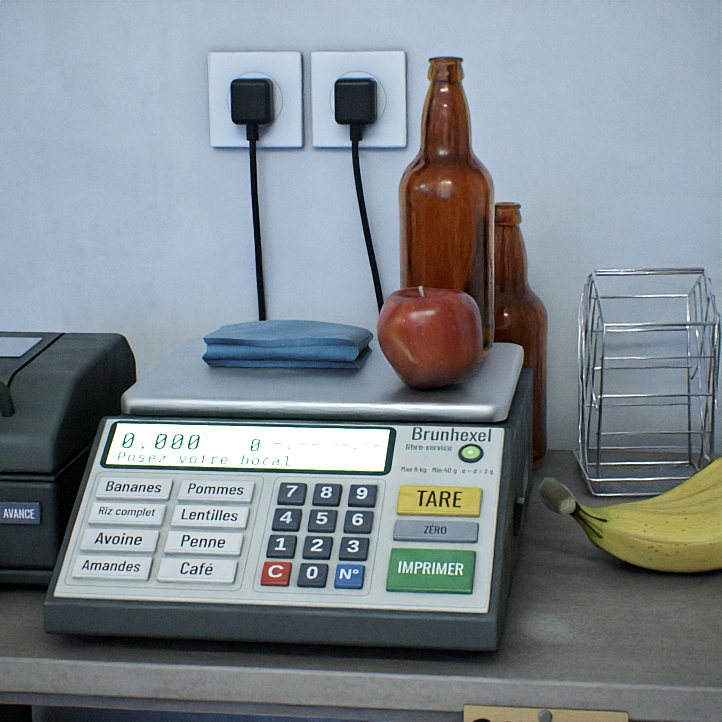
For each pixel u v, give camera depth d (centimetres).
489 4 161.0
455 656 117.9
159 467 126.3
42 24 167.1
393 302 130.9
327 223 167.2
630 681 113.6
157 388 134.5
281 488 123.3
